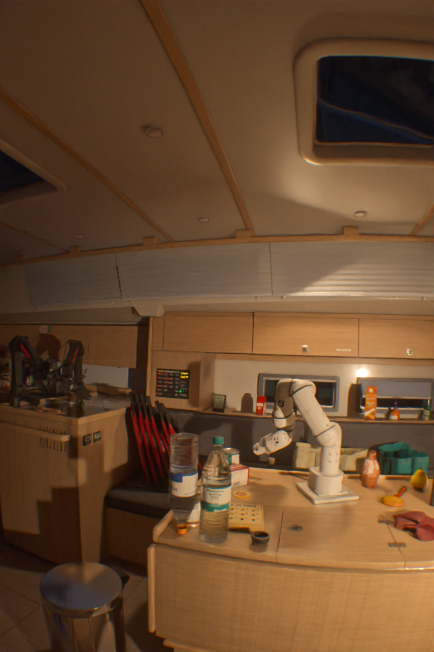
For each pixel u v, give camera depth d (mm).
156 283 2261
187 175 1281
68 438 1588
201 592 838
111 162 1177
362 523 978
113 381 2951
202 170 1238
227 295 2130
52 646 841
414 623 667
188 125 959
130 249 2049
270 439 1371
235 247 2021
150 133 990
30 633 1048
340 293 1915
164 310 2436
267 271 2012
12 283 2677
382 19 486
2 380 2637
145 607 1372
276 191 1376
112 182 1337
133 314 2591
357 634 708
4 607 1168
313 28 553
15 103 783
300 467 1738
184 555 859
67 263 2424
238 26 573
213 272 2117
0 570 1449
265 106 849
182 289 2216
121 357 2747
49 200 1483
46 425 1658
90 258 2343
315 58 633
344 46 580
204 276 2149
